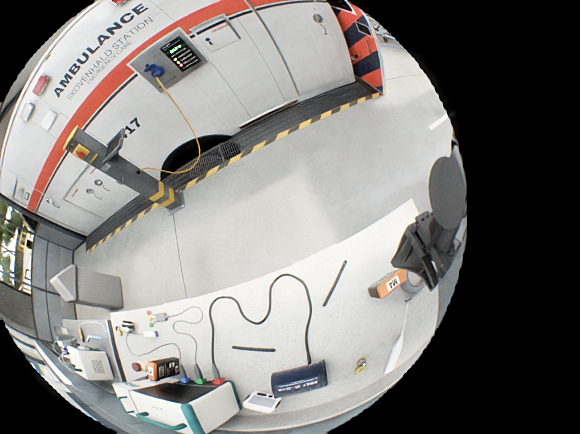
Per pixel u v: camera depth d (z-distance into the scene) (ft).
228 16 2.905
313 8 2.393
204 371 1.531
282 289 1.548
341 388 0.858
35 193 5.695
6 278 29.414
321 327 1.257
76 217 7.932
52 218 7.381
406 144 3.394
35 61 3.936
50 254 8.279
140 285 6.196
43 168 4.992
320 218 4.262
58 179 5.741
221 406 1.008
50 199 6.456
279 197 4.952
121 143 3.851
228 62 4.187
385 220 1.270
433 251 0.372
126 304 6.248
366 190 3.847
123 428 0.552
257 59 4.188
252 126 6.222
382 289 0.843
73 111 3.951
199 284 5.171
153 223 6.848
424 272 0.434
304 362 1.182
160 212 6.855
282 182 5.048
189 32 3.190
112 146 4.092
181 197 6.564
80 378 1.932
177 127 5.735
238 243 5.065
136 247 6.902
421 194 2.904
